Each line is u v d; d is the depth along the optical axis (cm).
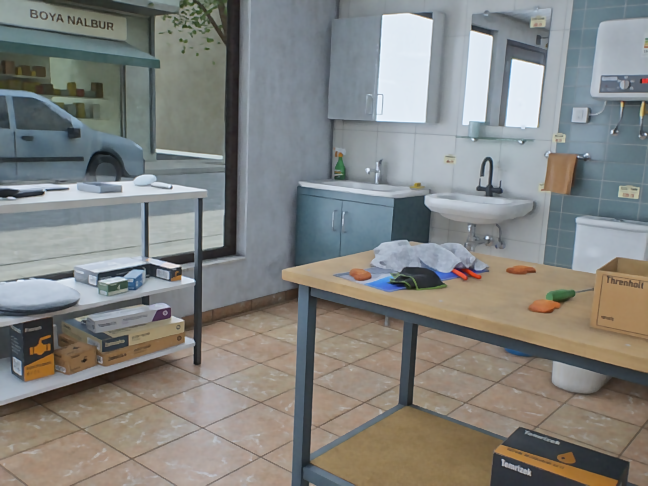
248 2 392.9
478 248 407.2
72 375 284.6
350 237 413.7
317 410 287.5
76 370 287.4
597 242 343.4
